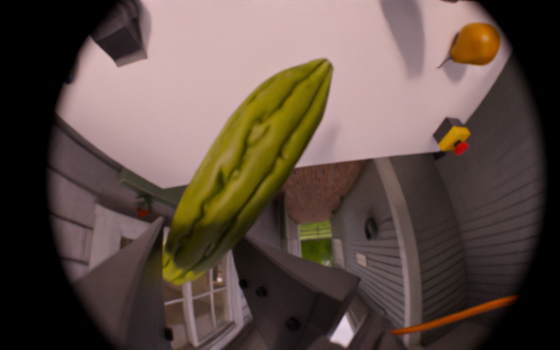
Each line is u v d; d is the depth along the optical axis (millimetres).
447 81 107
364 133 244
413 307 645
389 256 1253
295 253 5505
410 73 120
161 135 185
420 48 82
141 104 114
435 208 1070
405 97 159
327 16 76
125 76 63
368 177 1861
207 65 109
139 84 86
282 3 63
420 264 851
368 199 1912
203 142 230
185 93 133
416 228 1040
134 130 148
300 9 70
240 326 835
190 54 89
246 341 770
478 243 532
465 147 151
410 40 78
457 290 527
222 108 172
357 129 234
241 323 873
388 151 300
